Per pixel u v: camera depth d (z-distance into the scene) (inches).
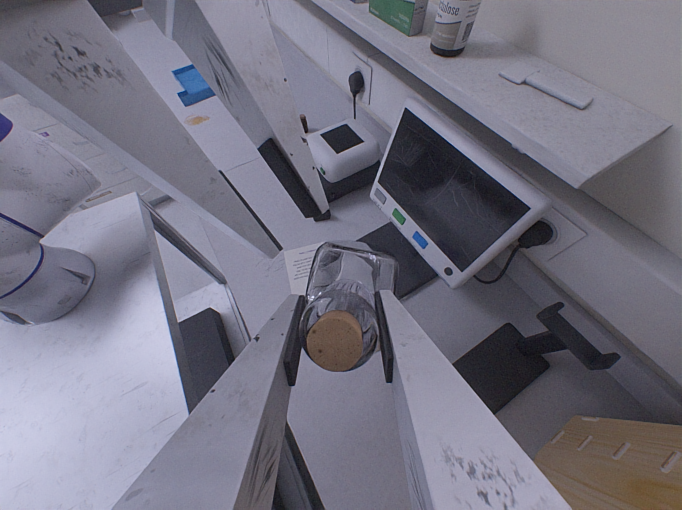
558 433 16.63
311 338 3.01
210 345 44.85
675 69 10.50
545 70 13.29
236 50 2.97
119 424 20.67
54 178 21.61
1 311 22.77
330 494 15.86
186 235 67.66
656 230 13.26
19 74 2.06
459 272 17.36
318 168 24.22
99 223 30.11
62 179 22.03
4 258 20.44
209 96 35.63
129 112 2.46
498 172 13.21
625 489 11.07
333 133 24.25
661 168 12.09
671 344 13.46
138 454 19.73
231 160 29.87
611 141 10.72
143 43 43.43
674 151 11.52
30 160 20.28
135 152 2.52
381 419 17.61
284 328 3.27
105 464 19.50
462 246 16.38
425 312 21.00
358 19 16.51
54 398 21.66
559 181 15.43
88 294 25.96
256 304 21.64
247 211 3.25
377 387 18.52
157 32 45.20
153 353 23.15
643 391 17.15
